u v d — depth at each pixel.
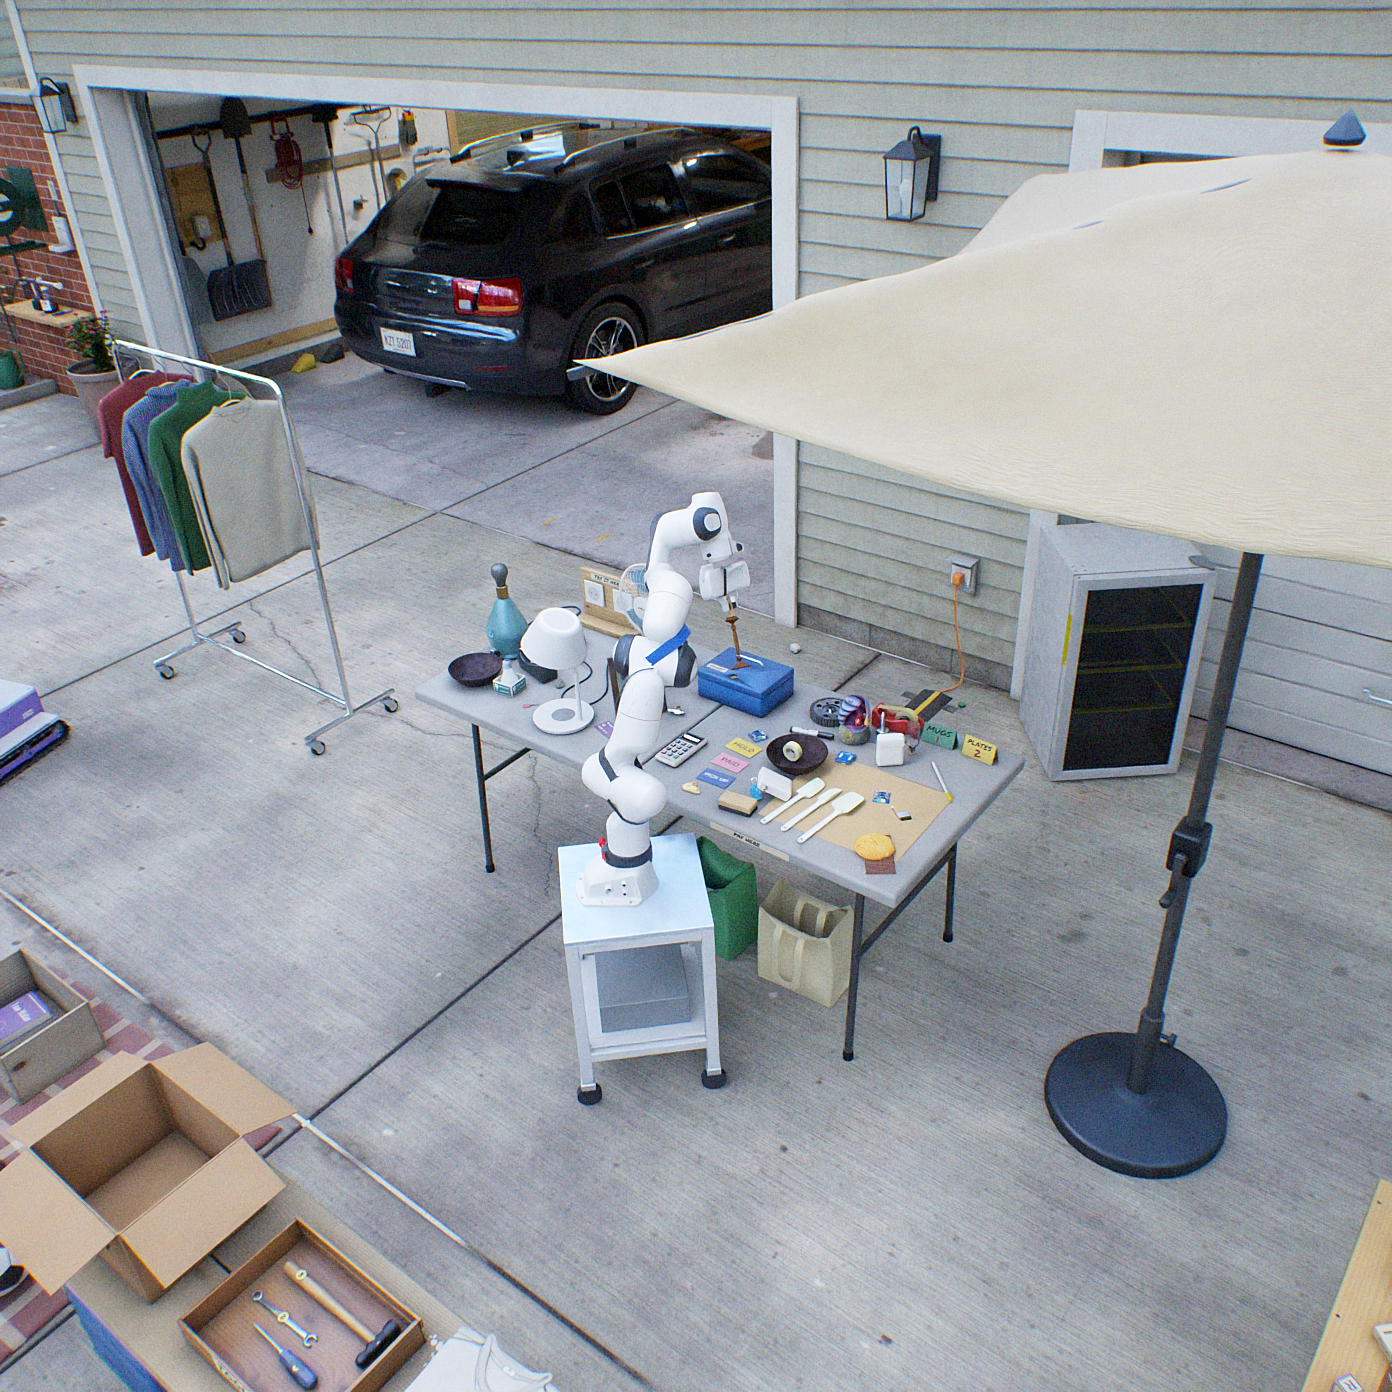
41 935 4.289
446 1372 2.383
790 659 5.621
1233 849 4.380
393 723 5.324
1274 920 4.072
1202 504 1.763
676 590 3.175
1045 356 2.026
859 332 2.140
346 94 6.099
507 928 4.210
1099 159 4.091
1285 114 3.745
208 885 4.473
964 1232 3.175
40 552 6.990
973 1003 3.829
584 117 5.543
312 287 9.588
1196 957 3.949
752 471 7.508
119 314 8.403
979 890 4.261
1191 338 1.964
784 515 5.582
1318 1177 3.262
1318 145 3.696
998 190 4.371
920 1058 3.657
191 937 4.245
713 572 3.367
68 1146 2.785
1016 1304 3.007
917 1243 3.155
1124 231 2.151
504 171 8.130
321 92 6.201
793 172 4.796
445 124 10.103
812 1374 2.887
